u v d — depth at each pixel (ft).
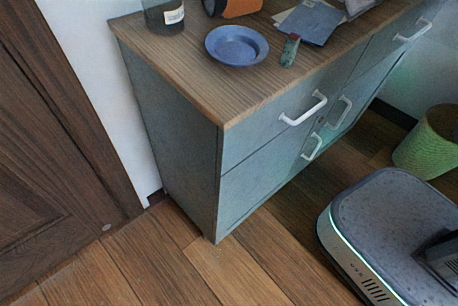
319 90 2.291
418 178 3.593
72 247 3.367
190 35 1.907
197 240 3.722
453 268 2.725
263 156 2.424
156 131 2.587
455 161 4.100
